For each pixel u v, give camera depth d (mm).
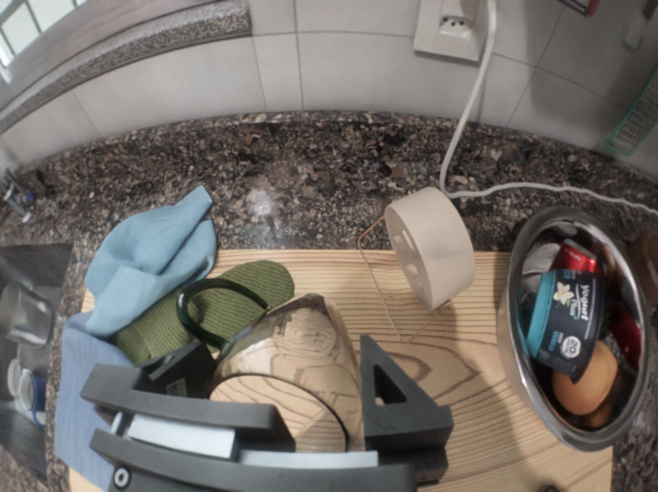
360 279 328
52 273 444
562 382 234
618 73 222
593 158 348
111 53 220
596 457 232
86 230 346
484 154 377
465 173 400
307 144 371
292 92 321
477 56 257
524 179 404
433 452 93
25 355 420
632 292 241
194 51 255
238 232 349
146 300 270
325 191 376
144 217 330
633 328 233
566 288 194
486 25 223
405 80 305
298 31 251
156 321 286
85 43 226
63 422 227
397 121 338
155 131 331
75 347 246
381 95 326
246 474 57
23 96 218
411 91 319
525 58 254
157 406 72
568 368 188
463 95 316
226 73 288
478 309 316
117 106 295
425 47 256
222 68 281
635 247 265
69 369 257
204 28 229
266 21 238
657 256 261
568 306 187
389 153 386
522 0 193
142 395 75
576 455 238
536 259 320
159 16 241
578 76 252
